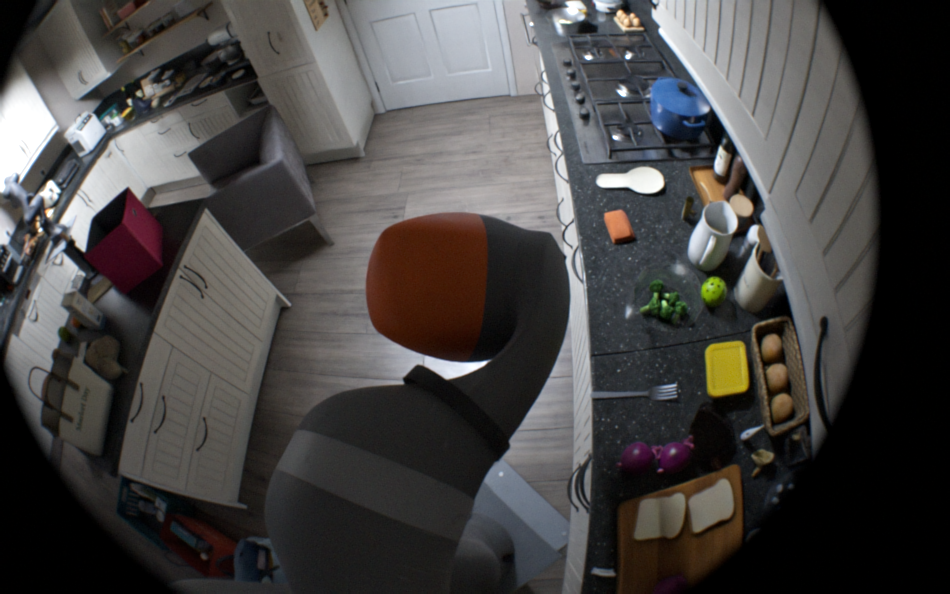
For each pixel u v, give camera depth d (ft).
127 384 3.603
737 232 3.083
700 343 2.634
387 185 9.099
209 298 5.443
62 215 7.753
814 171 1.007
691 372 2.519
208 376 5.123
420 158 9.414
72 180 8.480
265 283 6.903
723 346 2.417
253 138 7.944
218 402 5.203
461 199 8.323
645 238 3.382
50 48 7.464
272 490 0.667
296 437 0.763
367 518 0.577
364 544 0.540
